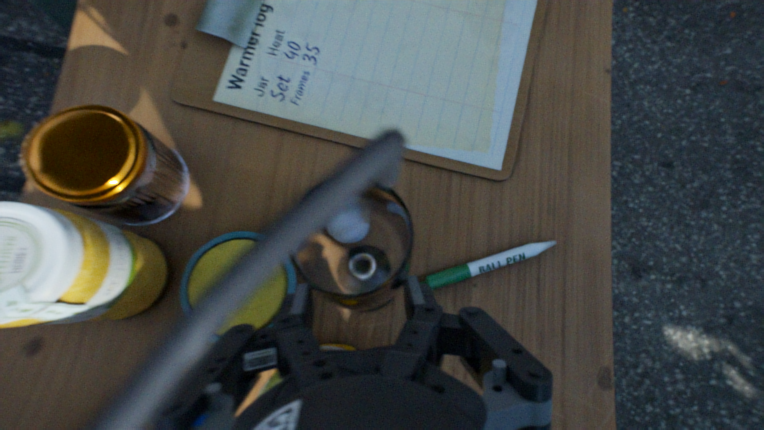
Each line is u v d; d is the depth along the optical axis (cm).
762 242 124.8
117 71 44.0
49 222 27.2
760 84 135.3
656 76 135.6
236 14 44.1
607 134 43.7
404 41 45.0
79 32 44.8
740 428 114.5
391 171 9.0
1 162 124.9
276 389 16.5
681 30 139.1
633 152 130.0
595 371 38.7
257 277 6.1
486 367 18.9
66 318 29.9
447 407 12.6
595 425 37.8
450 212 41.6
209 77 43.7
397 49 44.8
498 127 43.1
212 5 43.8
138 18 45.3
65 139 33.2
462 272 39.1
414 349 17.5
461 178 42.4
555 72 45.1
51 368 37.9
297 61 44.2
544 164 42.9
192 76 43.6
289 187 41.8
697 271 122.6
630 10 140.5
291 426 11.4
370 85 43.8
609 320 39.7
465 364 20.9
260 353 20.3
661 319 119.5
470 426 12.8
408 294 23.4
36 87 129.9
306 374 15.8
